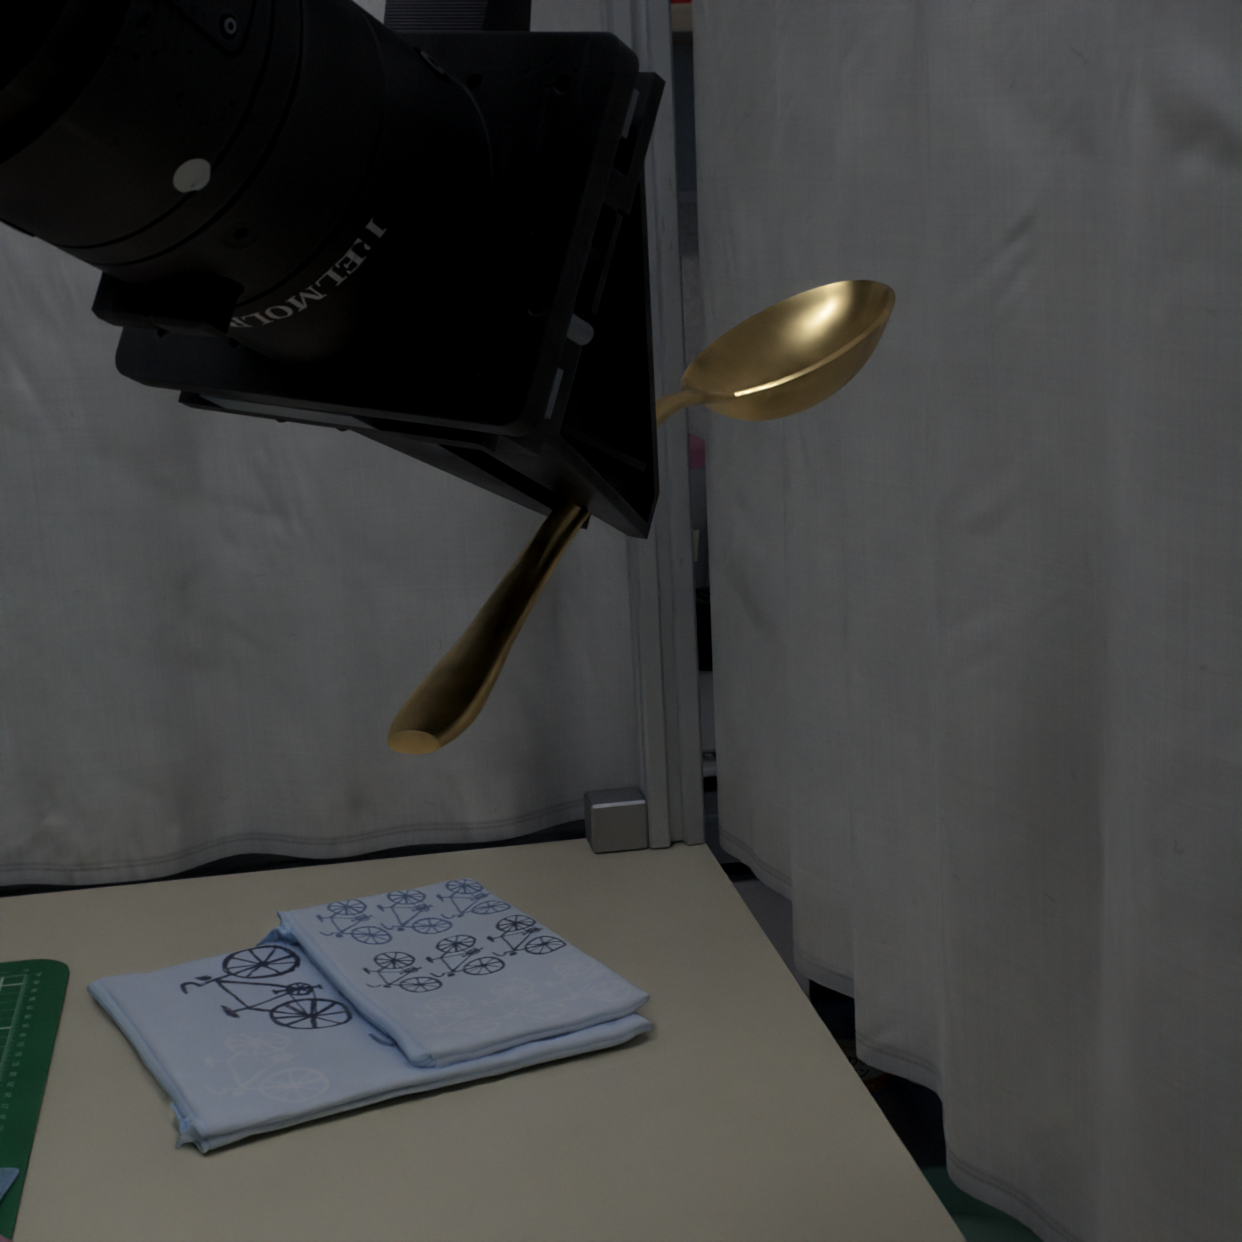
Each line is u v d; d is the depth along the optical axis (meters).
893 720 0.797
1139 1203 0.568
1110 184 0.576
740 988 0.926
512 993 0.896
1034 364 0.635
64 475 1.056
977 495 0.673
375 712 1.116
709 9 0.981
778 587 0.995
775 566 0.994
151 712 1.088
